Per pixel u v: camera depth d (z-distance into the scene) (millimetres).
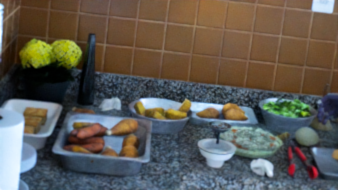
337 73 2638
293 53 2617
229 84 2628
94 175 1952
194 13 2575
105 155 1932
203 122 2438
